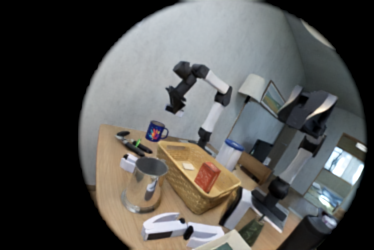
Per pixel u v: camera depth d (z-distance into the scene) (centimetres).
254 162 116.1
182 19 74.1
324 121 25.5
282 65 172.6
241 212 35.7
